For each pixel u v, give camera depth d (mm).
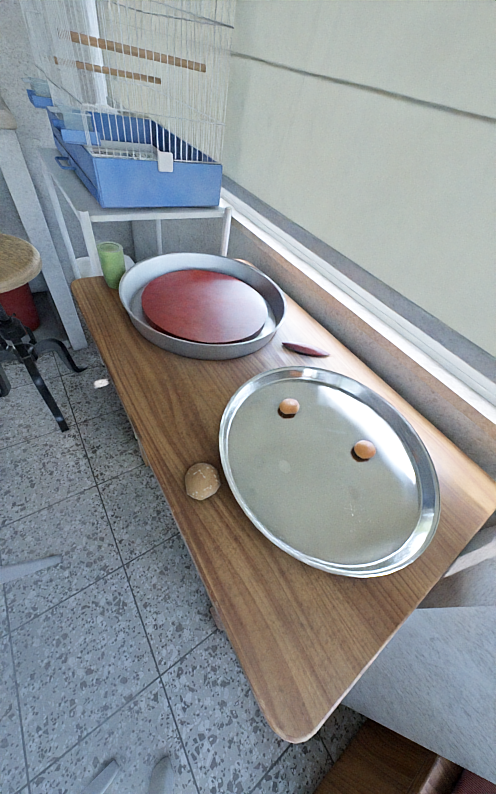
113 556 890
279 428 410
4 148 813
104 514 961
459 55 306
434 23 314
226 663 778
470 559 413
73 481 1012
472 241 347
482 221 333
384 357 541
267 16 473
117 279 543
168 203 605
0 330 903
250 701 740
